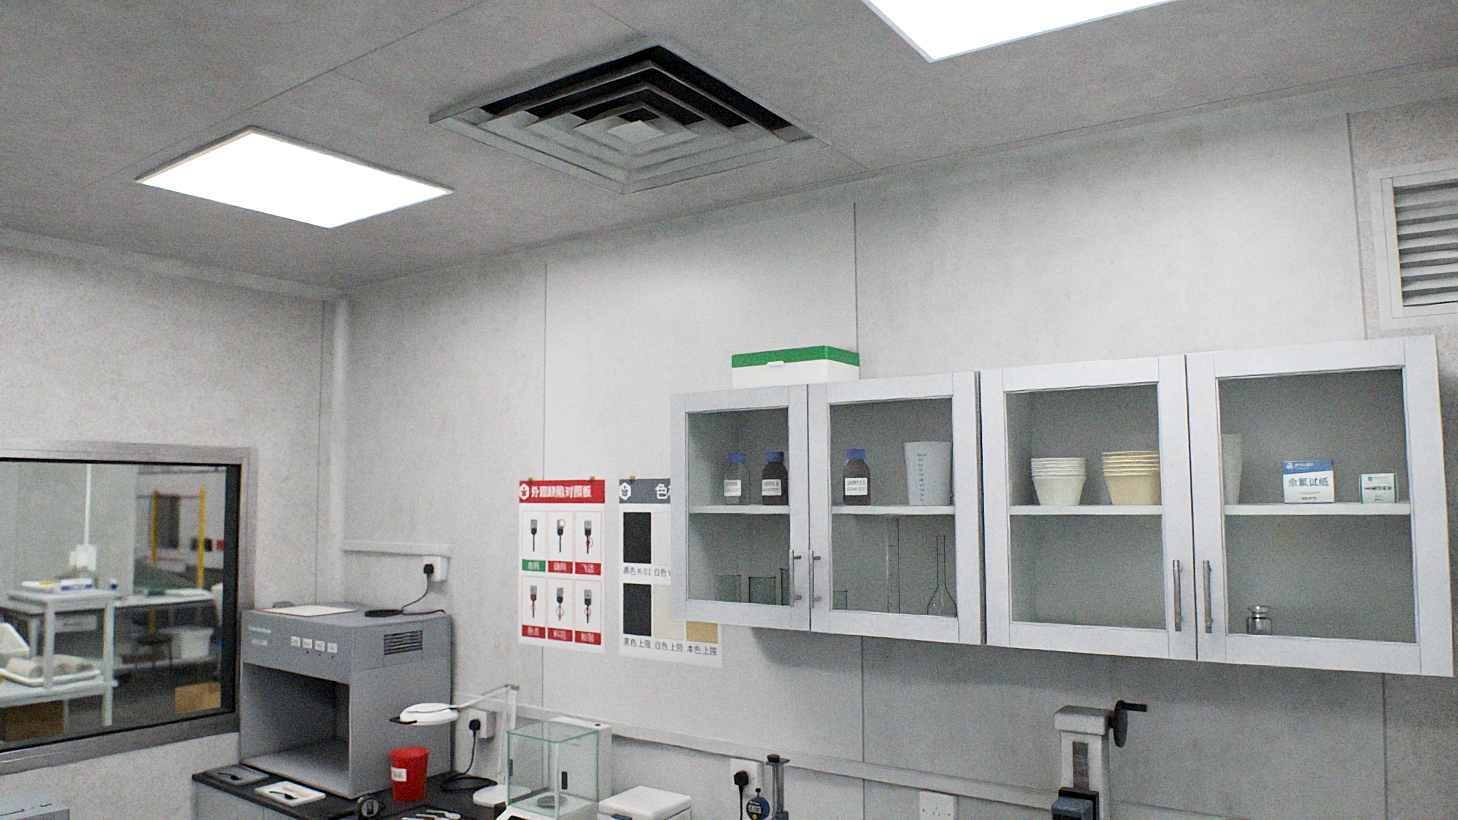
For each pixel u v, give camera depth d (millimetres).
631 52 1793
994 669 2360
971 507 2092
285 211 2791
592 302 3210
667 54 2505
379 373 3852
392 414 3785
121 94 1967
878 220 2627
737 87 1968
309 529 3832
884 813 2496
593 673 3098
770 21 1719
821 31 1757
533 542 3286
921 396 2177
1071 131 2250
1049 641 1976
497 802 3028
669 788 2896
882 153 2405
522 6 1653
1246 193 2106
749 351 2839
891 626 2179
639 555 3018
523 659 3282
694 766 2849
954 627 2094
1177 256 2183
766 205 2817
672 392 2992
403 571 3681
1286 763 1982
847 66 1906
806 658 2661
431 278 3688
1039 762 2280
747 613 2400
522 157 2357
